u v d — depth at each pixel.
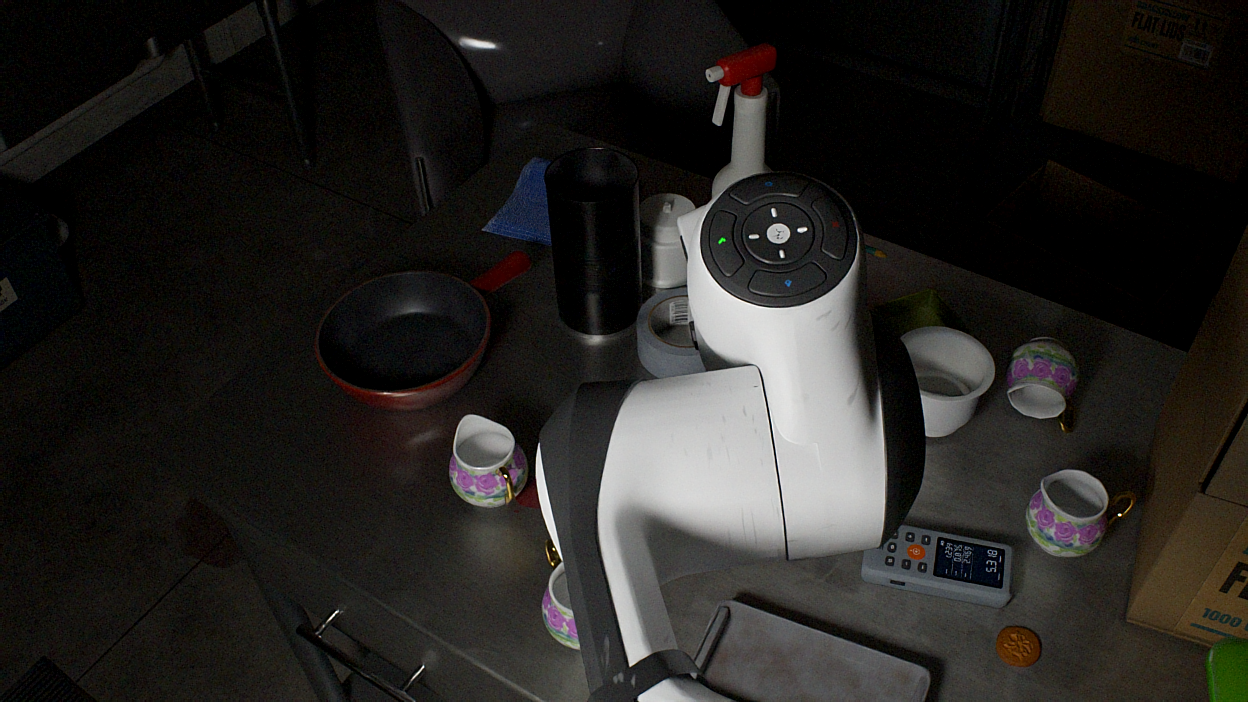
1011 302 1.277
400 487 1.110
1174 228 2.184
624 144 2.244
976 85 3.266
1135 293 2.345
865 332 0.482
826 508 0.475
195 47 3.040
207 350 2.558
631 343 1.249
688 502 0.477
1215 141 2.597
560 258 1.194
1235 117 2.540
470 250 1.380
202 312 2.657
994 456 1.110
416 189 1.908
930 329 1.125
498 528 1.069
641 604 0.424
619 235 1.158
